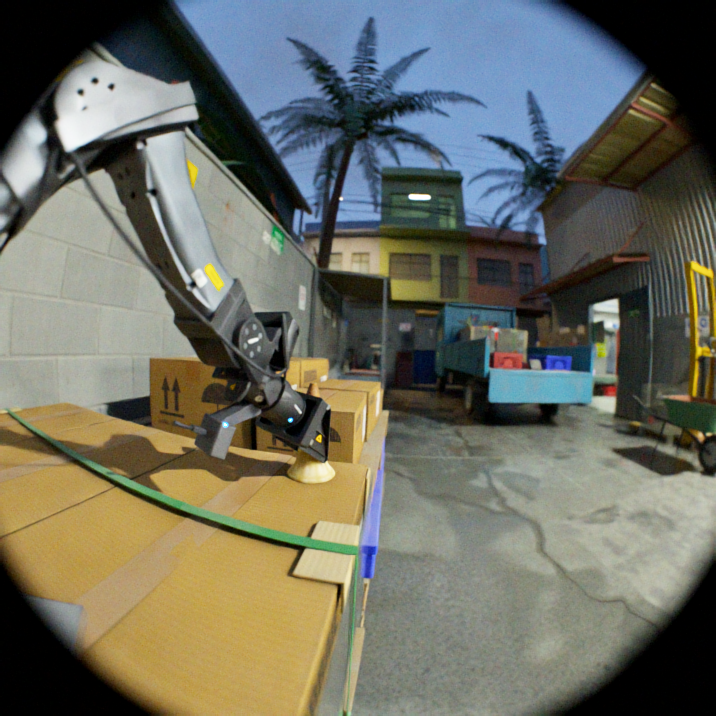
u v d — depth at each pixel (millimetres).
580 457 1965
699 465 1127
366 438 1056
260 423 407
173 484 348
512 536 1076
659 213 2239
